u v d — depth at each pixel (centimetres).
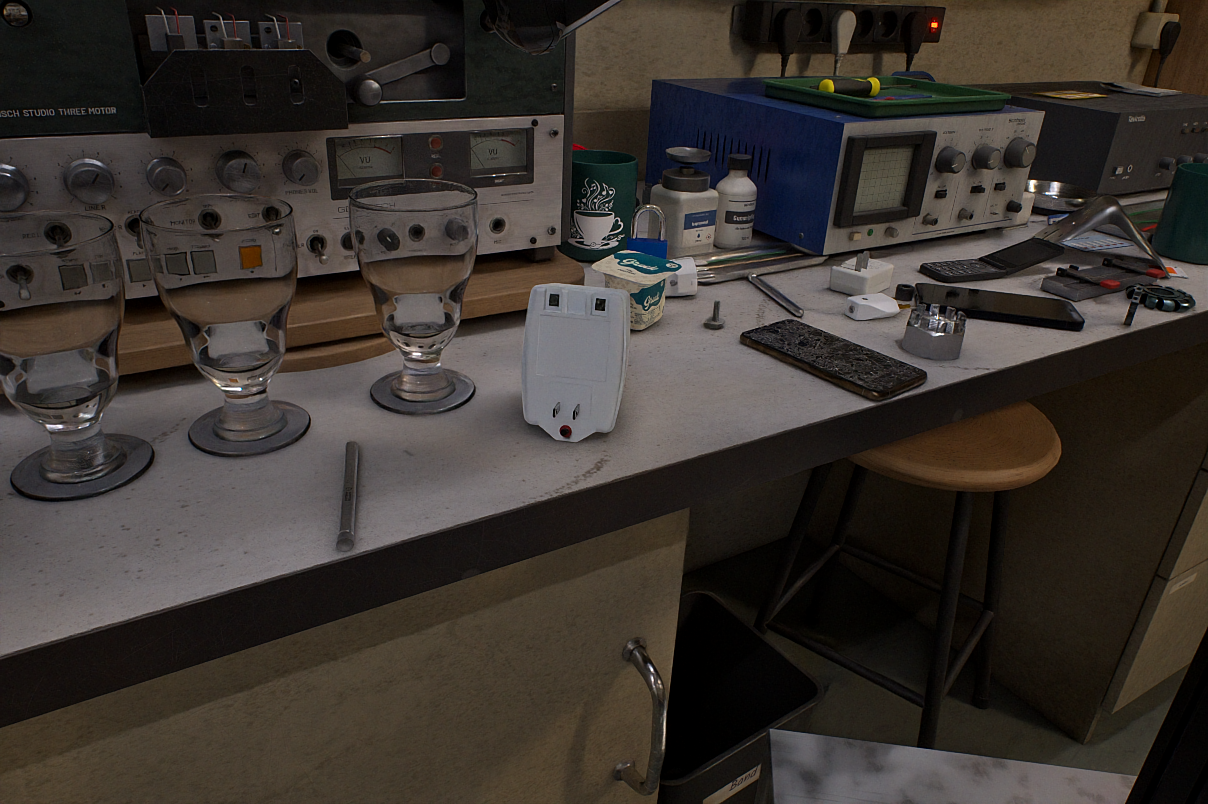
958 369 70.4
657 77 123.2
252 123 57.5
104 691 40.6
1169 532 120.4
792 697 108.1
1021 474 104.9
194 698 46.4
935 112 94.7
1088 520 130.3
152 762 46.6
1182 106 132.9
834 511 177.3
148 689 44.7
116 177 57.6
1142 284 89.4
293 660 48.7
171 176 57.5
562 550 56.4
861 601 168.1
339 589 45.2
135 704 44.6
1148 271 90.6
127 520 46.7
